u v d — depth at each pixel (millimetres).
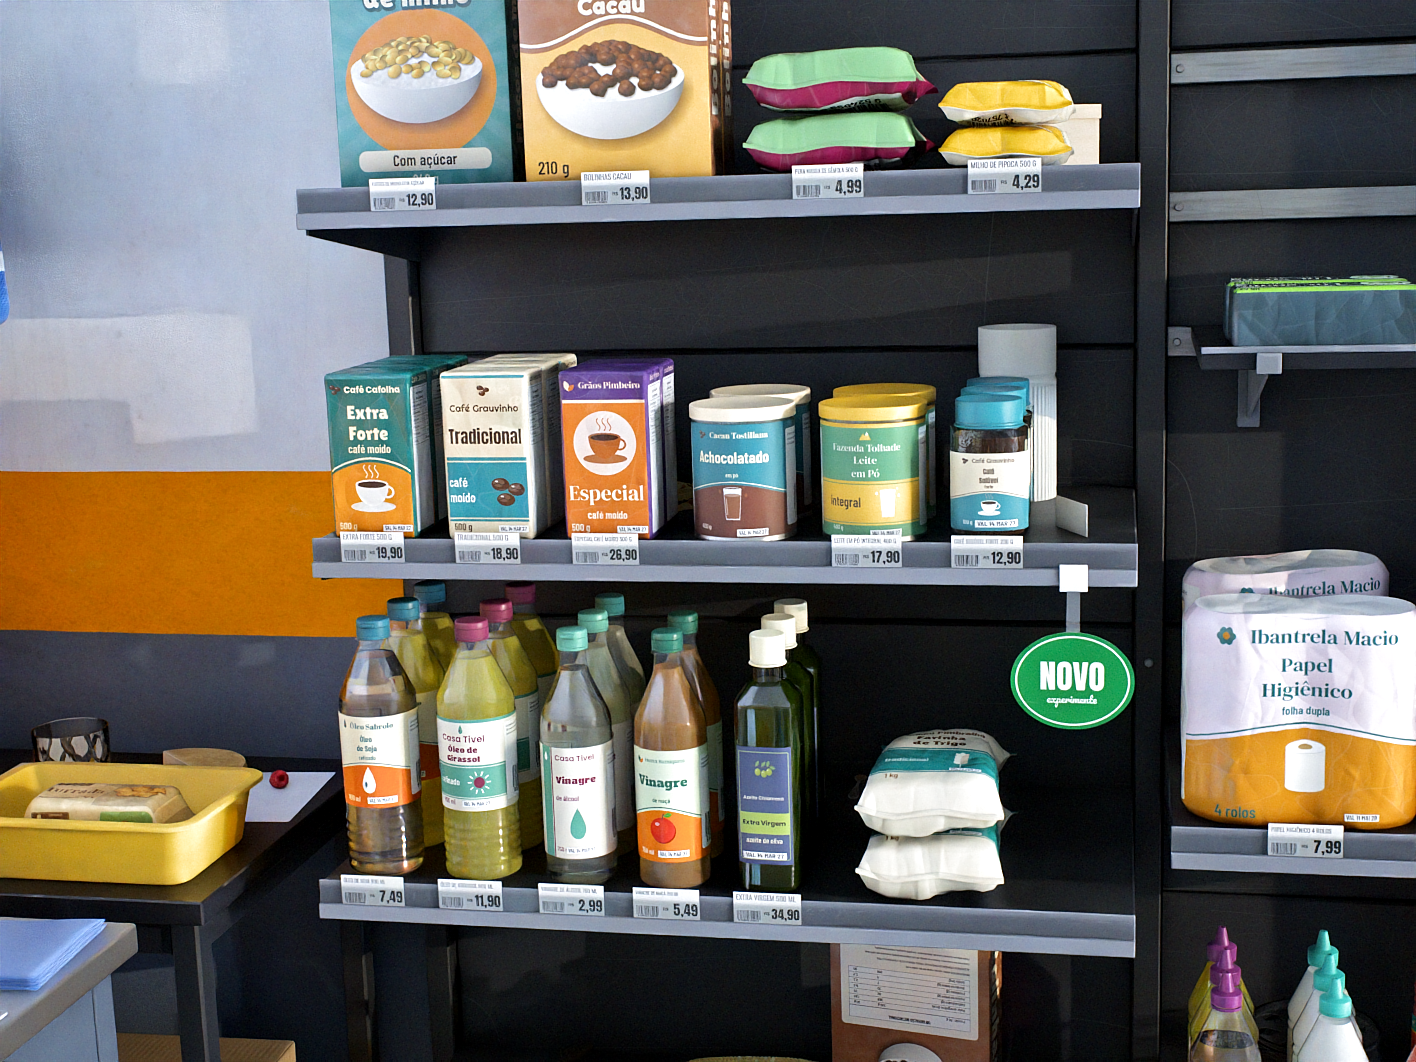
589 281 2209
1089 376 2118
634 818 2022
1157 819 2165
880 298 2148
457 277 2239
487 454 1910
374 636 1950
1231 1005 1833
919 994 2154
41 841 1991
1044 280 2109
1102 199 1758
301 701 2418
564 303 2220
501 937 2379
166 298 2357
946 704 2216
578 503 1902
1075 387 2123
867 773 2249
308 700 2416
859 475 1841
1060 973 2247
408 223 1891
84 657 2467
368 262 2298
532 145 1866
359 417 1930
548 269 2216
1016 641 2187
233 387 2361
